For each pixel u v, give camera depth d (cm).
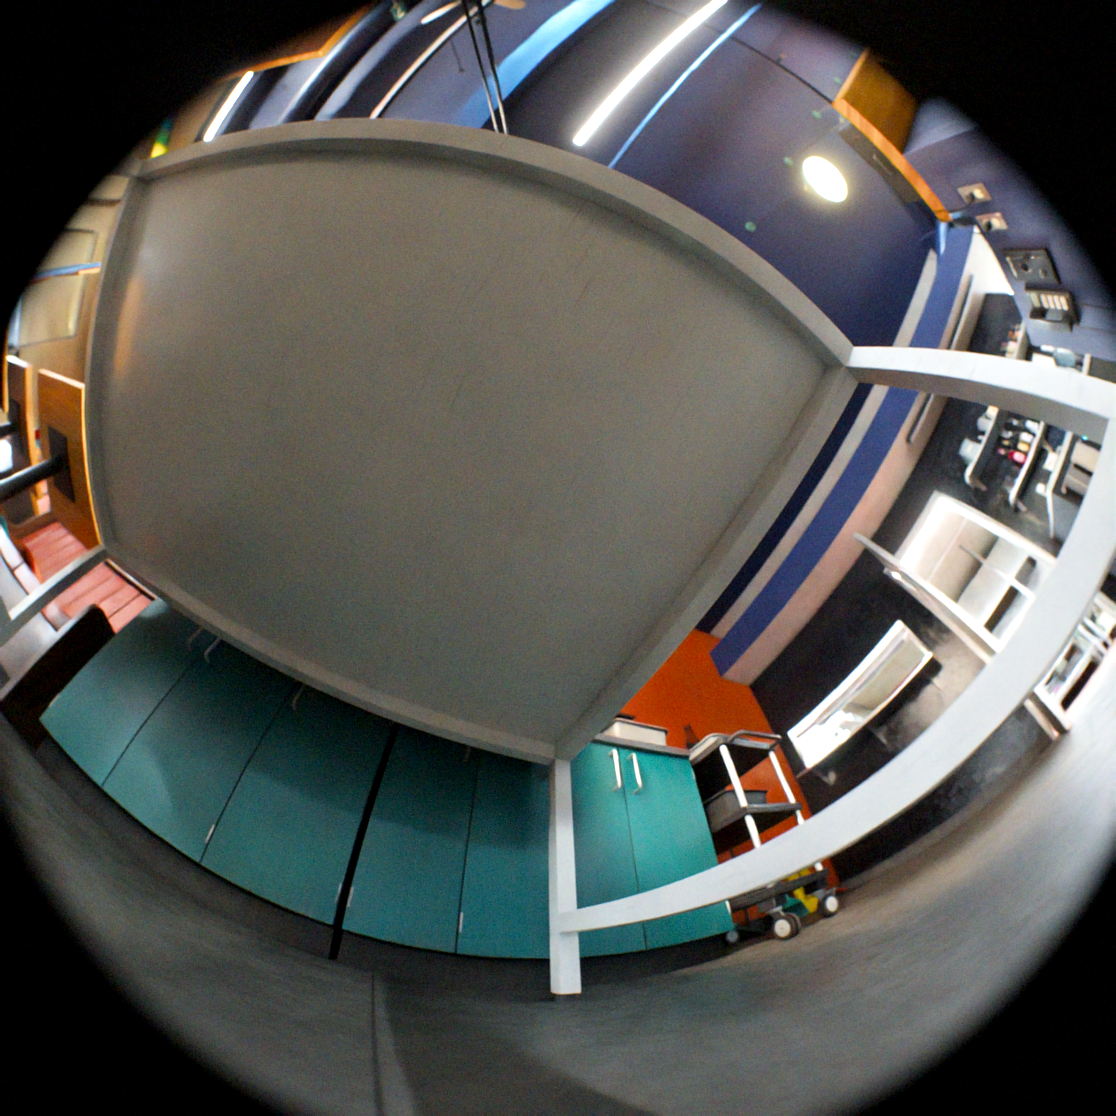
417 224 32.4
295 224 27.1
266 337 38.1
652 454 55.3
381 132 17.8
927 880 35.1
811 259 187.4
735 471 56.8
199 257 23.2
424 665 78.9
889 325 209.1
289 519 57.5
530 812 92.8
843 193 84.3
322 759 76.0
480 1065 9.2
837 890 77.9
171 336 30.7
